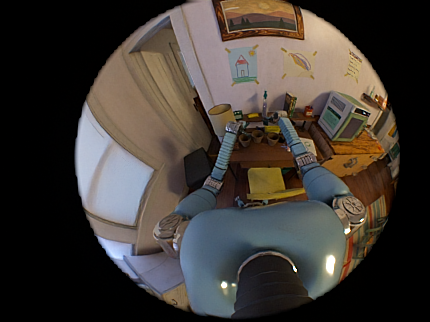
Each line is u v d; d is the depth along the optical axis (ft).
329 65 1.001
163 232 0.388
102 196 0.744
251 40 1.082
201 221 0.395
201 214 0.480
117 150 1.415
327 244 0.167
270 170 3.036
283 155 2.235
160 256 1.591
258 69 1.651
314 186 0.653
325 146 2.068
